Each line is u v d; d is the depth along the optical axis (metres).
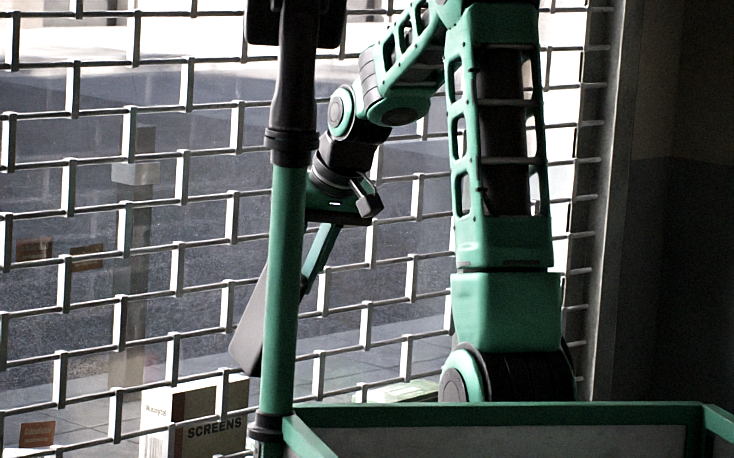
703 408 2.226
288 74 2.014
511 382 2.258
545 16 3.672
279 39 2.028
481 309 2.271
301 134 2.020
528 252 2.281
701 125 3.837
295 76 2.013
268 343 2.063
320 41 2.088
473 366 2.267
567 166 3.665
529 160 2.318
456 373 2.286
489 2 2.324
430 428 2.155
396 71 2.551
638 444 2.221
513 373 2.263
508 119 2.321
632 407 2.209
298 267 2.055
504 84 2.327
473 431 2.168
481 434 2.171
